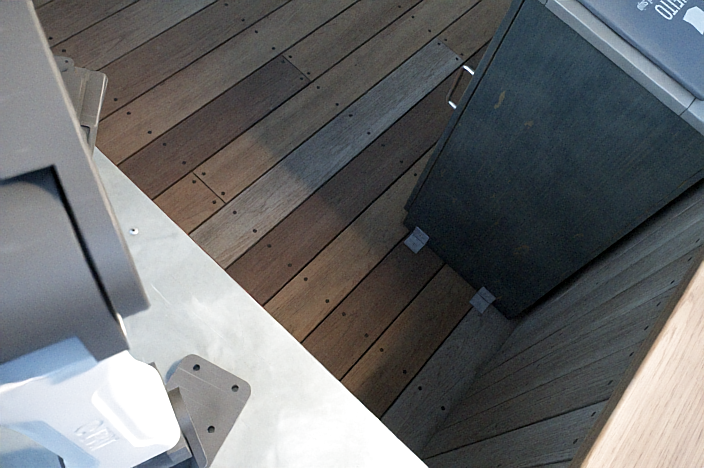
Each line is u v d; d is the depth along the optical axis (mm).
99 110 532
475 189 1455
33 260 170
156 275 580
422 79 2053
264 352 574
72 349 217
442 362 1647
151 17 1891
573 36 1010
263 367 568
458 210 1559
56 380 219
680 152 1016
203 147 1745
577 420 747
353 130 1896
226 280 594
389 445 566
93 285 180
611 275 1187
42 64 172
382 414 1564
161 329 560
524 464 792
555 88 1103
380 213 1795
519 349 1428
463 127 1340
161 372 544
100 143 1673
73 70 509
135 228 592
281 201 1733
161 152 1706
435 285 1740
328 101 1921
